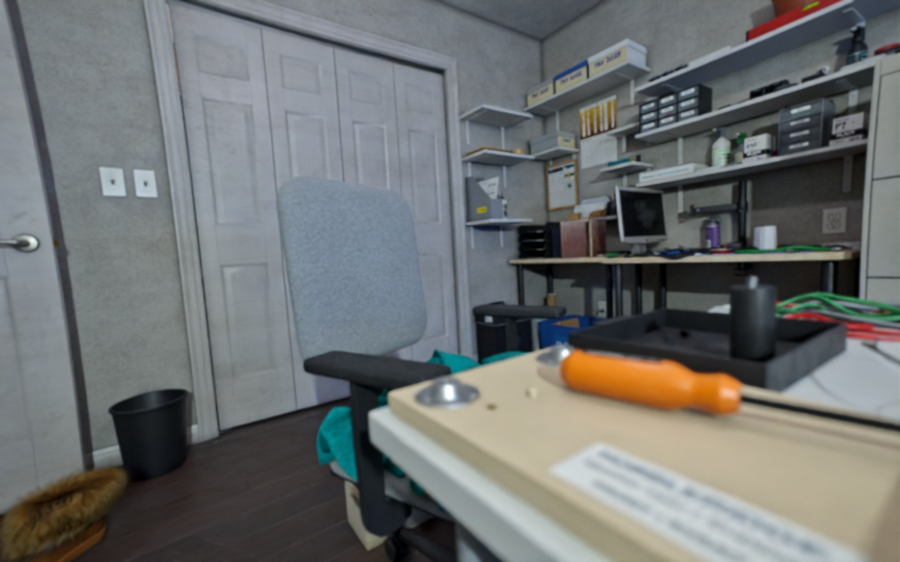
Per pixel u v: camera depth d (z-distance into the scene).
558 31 2.894
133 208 1.660
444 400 0.266
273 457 1.631
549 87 2.717
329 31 2.090
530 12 2.655
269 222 1.993
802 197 1.880
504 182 2.857
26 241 1.358
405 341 0.990
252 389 1.976
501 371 0.329
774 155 1.837
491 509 0.181
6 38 1.346
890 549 0.130
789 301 0.569
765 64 1.951
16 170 1.360
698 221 2.243
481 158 2.594
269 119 1.975
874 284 1.258
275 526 1.204
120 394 1.660
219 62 1.846
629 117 2.515
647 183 2.208
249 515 1.265
